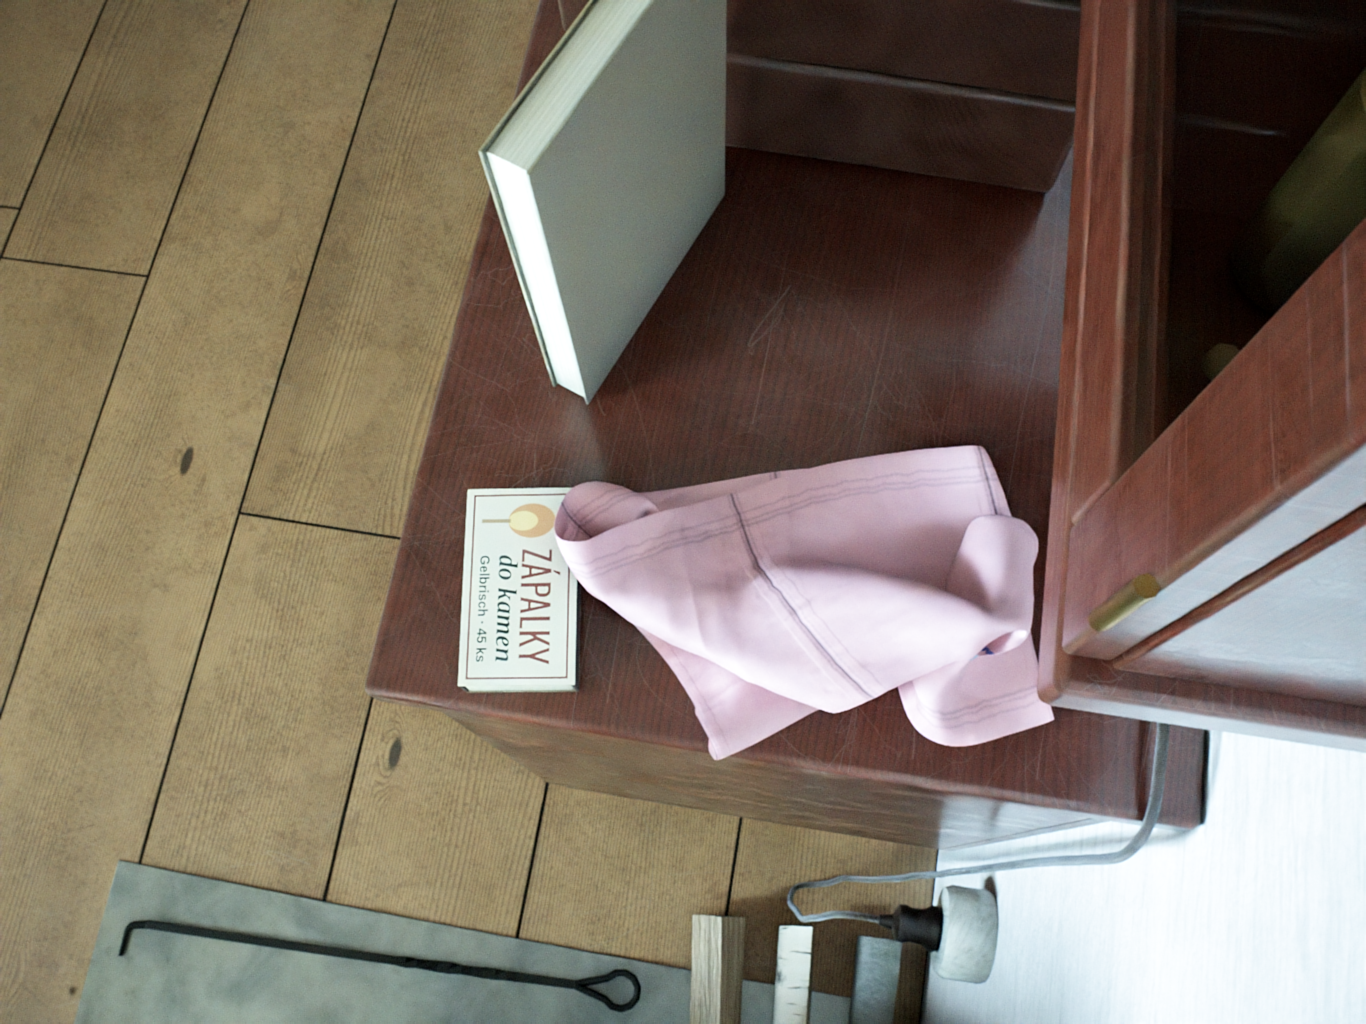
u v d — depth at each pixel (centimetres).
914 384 69.3
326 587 149.5
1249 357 25.9
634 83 52.2
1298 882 50.0
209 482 154.6
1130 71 40.7
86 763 143.2
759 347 70.3
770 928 135.0
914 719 62.6
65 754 143.6
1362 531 23.7
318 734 143.6
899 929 105.0
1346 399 21.0
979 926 102.5
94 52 178.0
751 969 133.6
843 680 60.5
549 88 48.8
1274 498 23.7
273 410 157.6
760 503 67.0
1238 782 58.0
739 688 62.3
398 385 158.2
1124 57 41.3
